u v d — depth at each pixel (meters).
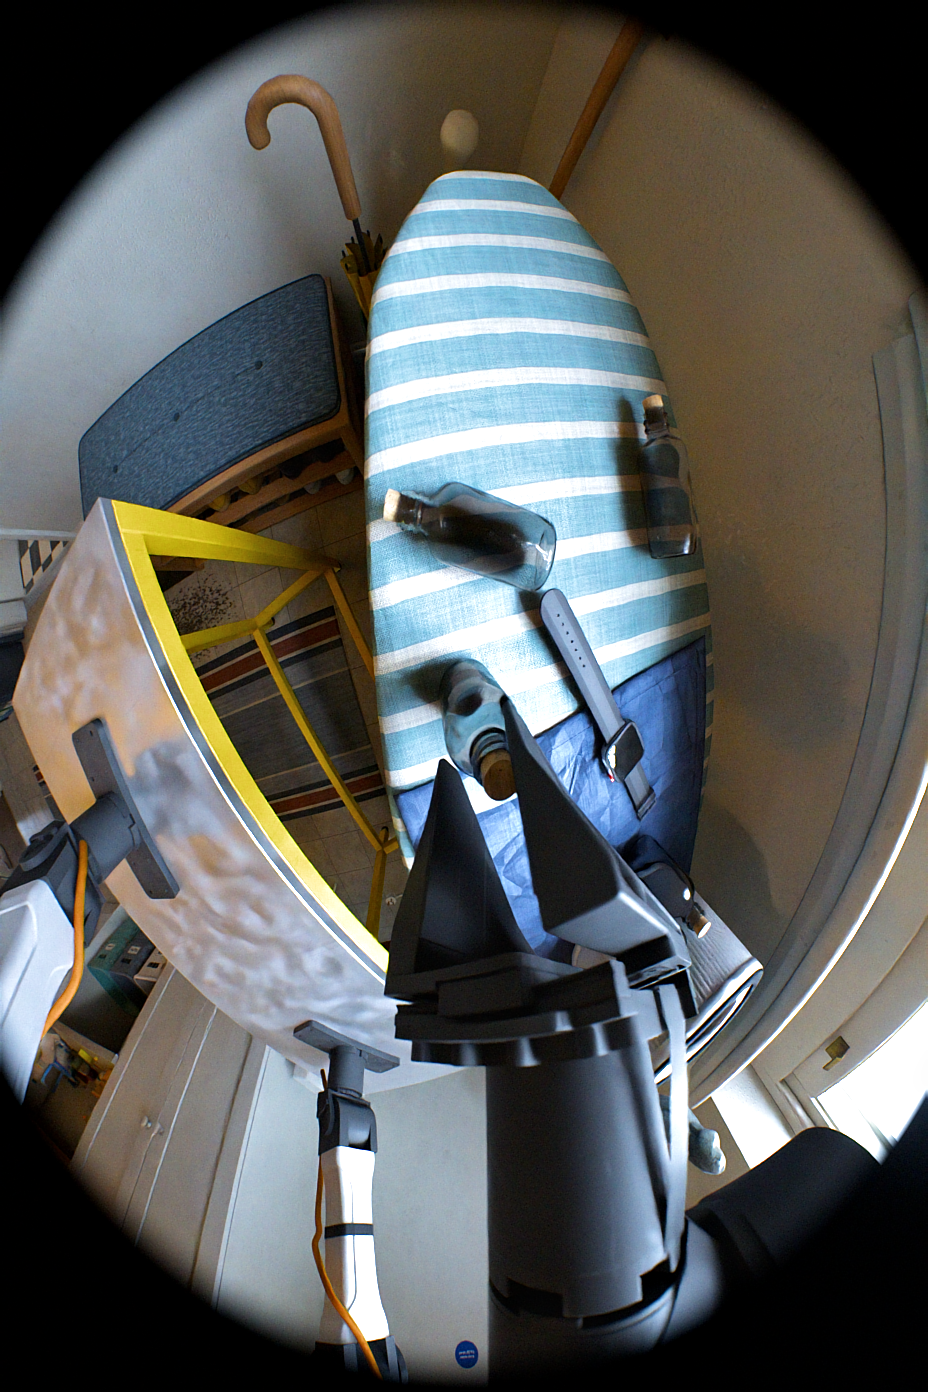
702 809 0.335
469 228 0.121
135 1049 0.407
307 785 1.121
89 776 0.167
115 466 0.346
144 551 0.181
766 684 0.217
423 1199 0.459
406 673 0.191
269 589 0.929
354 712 1.087
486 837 0.227
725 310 0.137
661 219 0.137
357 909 1.322
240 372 0.383
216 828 0.217
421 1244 0.328
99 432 0.304
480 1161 0.565
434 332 0.142
